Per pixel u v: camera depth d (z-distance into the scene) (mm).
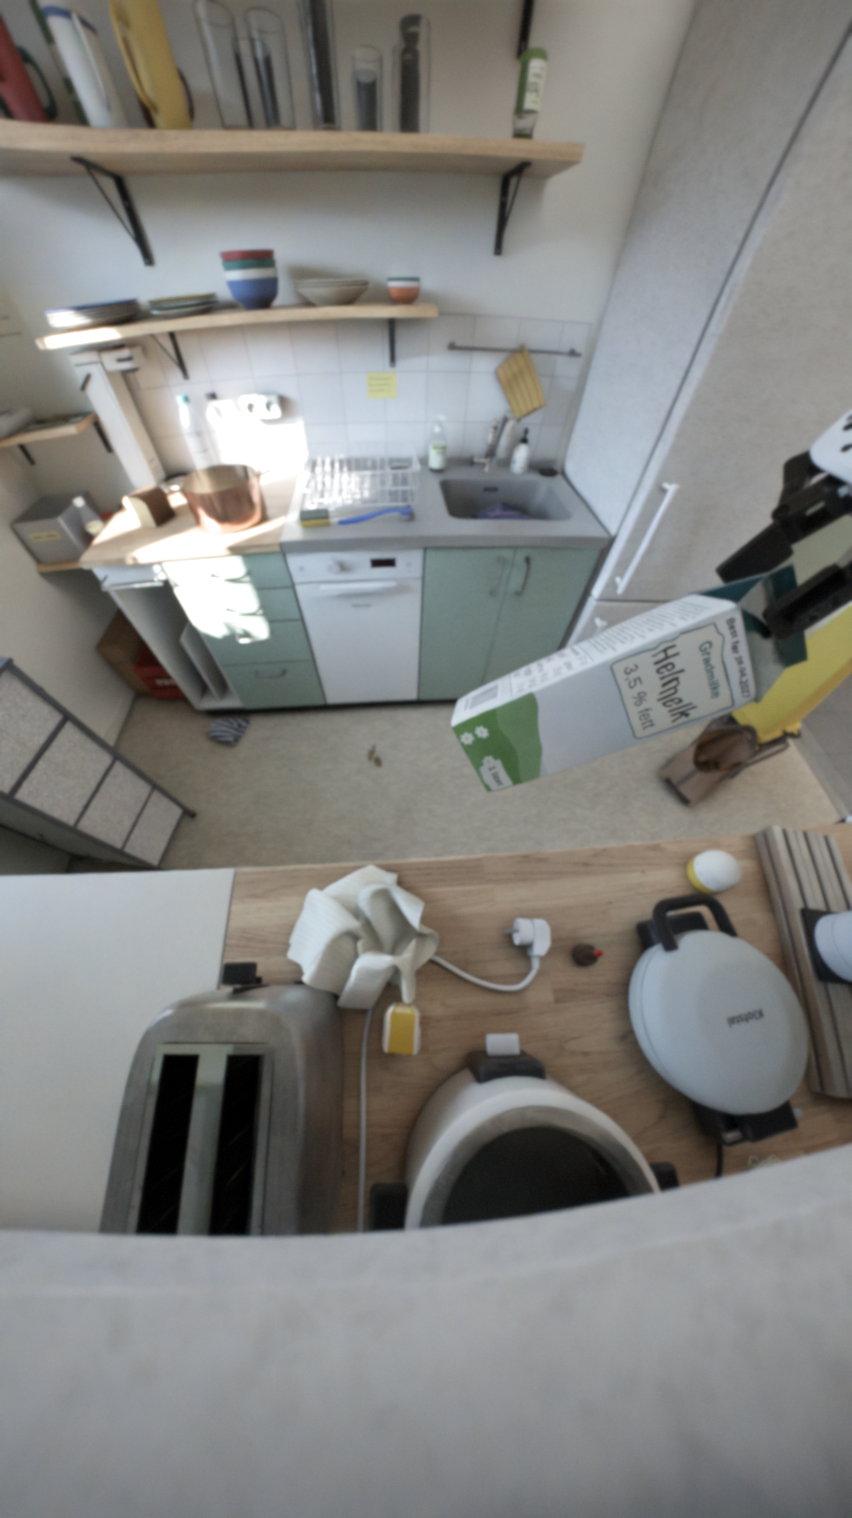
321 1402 50
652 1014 396
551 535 1085
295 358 1063
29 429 1020
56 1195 349
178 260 840
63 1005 452
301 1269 63
